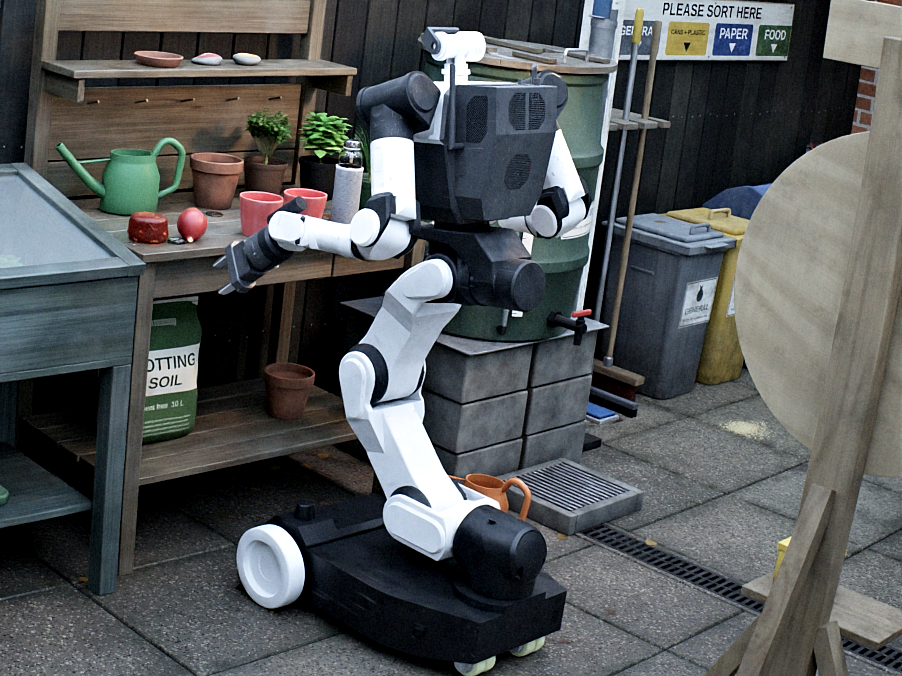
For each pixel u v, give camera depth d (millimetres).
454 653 3224
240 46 4312
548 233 3529
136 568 3631
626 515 4291
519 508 4233
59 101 3814
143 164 3773
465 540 3318
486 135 3221
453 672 3295
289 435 3993
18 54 3822
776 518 4350
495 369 4286
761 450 4931
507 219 3668
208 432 3943
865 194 2470
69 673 3077
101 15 3853
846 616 2588
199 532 3881
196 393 3879
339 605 3396
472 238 3302
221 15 4118
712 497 4482
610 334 5349
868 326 2467
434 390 4287
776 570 2708
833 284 2585
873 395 2476
